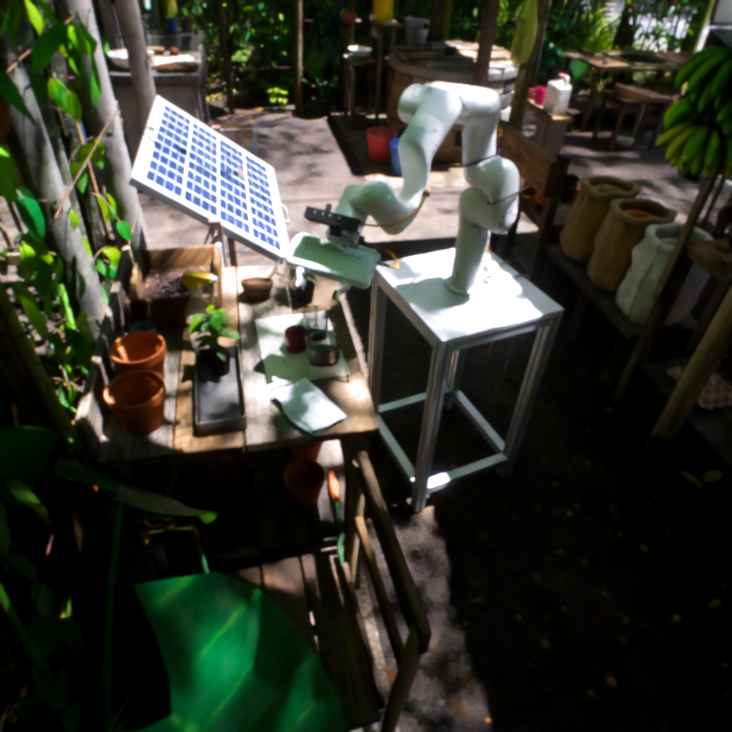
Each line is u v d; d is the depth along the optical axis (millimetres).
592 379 2651
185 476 1934
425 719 1503
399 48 4767
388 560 1038
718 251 1991
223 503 1833
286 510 1625
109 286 2691
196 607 687
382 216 1188
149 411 1174
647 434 2380
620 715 1531
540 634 1695
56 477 1533
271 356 1452
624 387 2439
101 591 1743
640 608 1773
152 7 4747
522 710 1528
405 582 967
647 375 2315
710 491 2153
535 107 4765
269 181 2577
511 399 2517
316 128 5486
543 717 1519
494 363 2715
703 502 2110
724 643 1697
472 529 1975
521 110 2898
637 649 1672
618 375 2535
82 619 1673
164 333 1512
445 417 2409
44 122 1832
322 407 1286
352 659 1202
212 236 1865
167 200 1801
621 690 1581
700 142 1520
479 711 1524
